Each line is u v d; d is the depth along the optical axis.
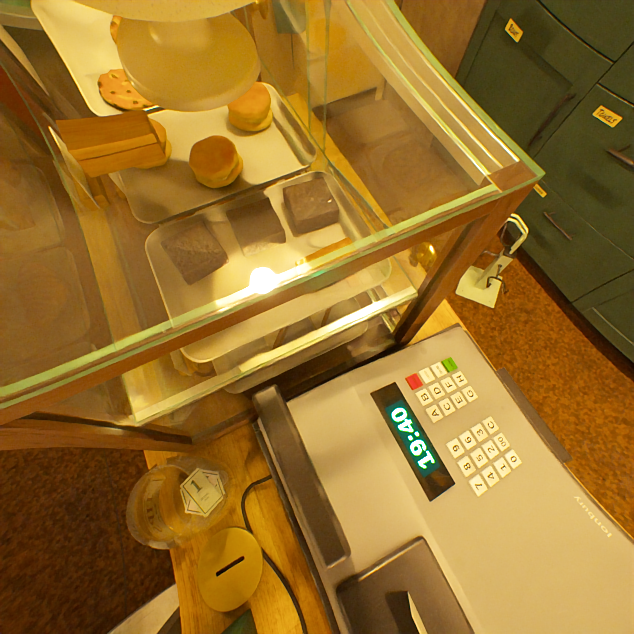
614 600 0.396
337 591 0.341
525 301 1.717
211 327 0.234
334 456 0.398
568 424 1.489
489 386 0.492
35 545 1.338
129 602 1.265
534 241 1.636
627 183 1.258
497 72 1.504
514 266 1.795
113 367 0.220
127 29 0.309
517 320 1.677
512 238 1.839
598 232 1.375
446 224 0.266
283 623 0.497
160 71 0.292
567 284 1.575
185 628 0.499
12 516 1.375
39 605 1.284
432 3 1.701
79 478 1.409
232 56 0.301
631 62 1.197
